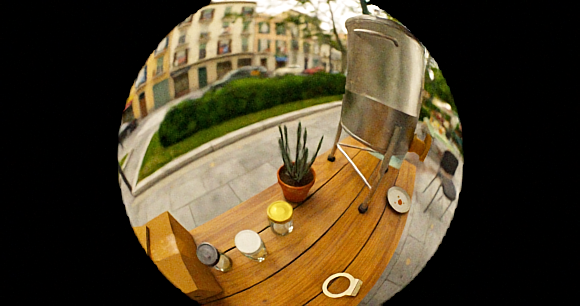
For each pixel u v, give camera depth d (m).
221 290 0.162
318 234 0.343
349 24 0.197
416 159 1.942
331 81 4.426
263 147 2.146
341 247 0.302
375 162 0.598
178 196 1.266
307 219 0.385
